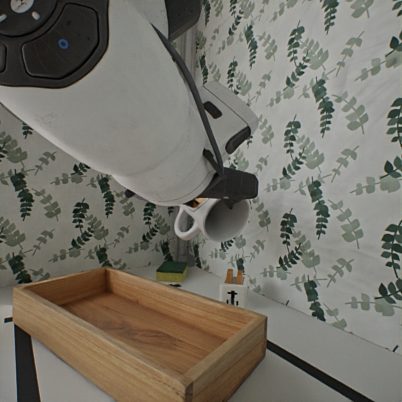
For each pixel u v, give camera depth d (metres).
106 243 0.629
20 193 0.530
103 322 0.373
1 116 0.508
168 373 0.213
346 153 0.397
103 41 0.109
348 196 0.394
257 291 0.531
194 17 0.218
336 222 0.408
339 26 0.409
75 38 0.106
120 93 0.122
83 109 0.119
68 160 0.577
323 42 0.429
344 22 0.403
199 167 0.220
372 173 0.369
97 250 0.618
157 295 0.411
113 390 0.248
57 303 0.420
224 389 0.245
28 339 0.345
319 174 0.431
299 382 0.284
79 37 0.106
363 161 0.378
